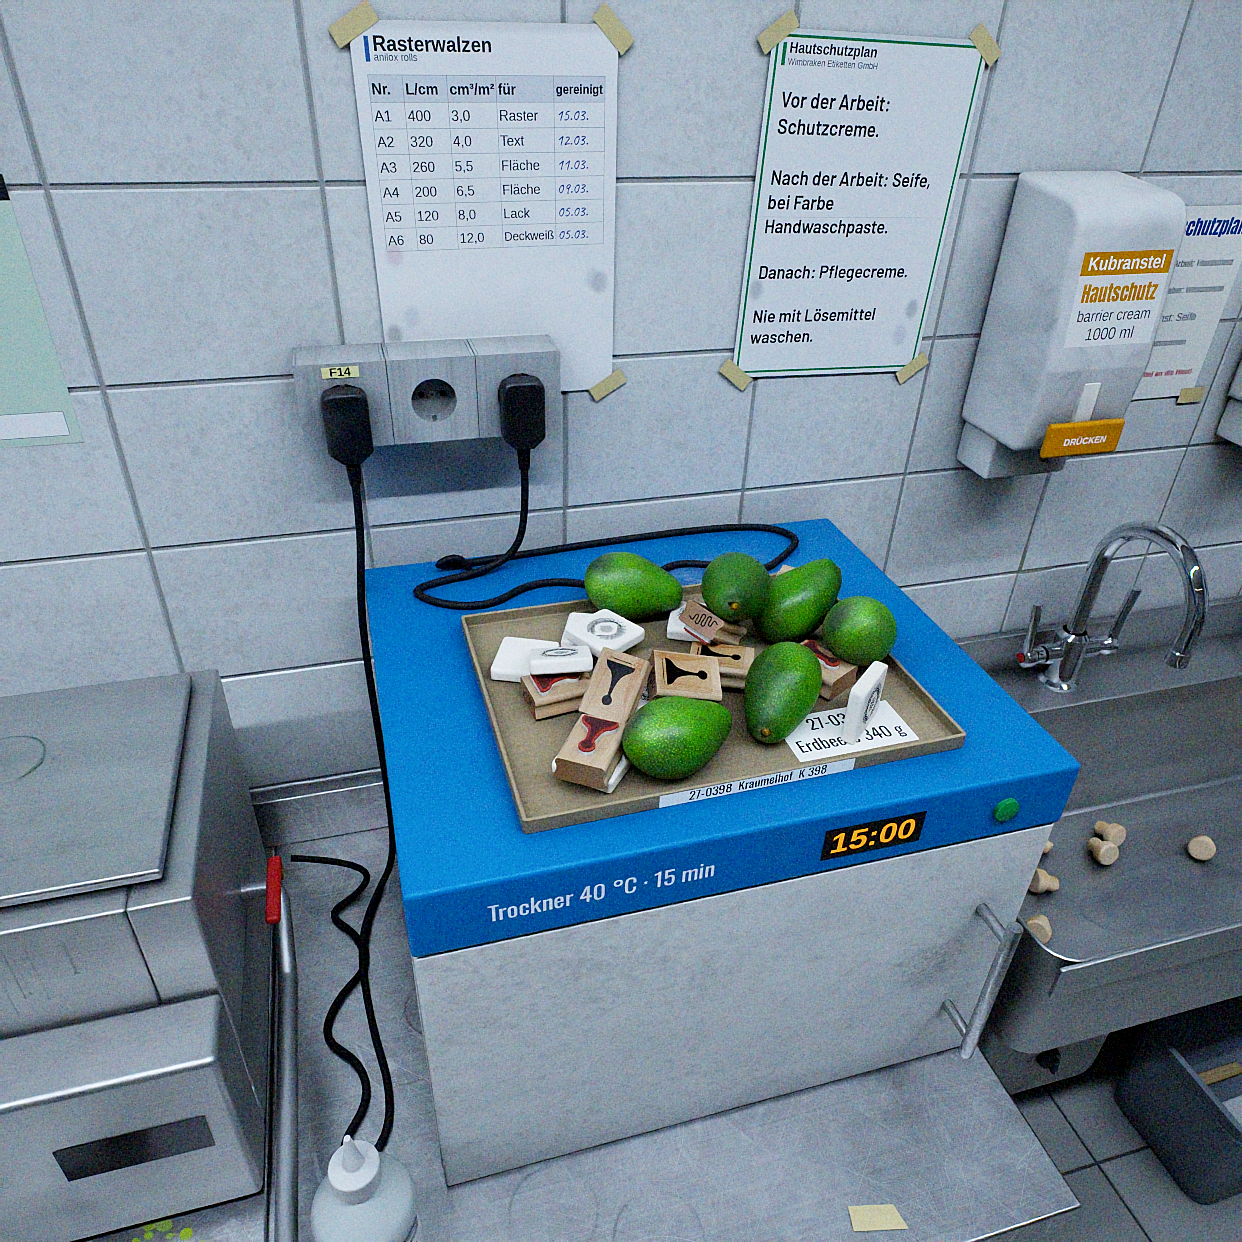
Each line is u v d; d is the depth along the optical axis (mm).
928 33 818
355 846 1087
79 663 915
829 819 648
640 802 636
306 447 808
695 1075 787
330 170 748
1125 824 1303
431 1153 799
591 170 799
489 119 757
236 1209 758
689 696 684
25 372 765
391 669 772
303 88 714
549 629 823
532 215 806
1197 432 1160
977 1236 757
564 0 732
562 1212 763
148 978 674
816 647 767
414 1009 913
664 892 641
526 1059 706
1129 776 1323
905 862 704
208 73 693
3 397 771
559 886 608
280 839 1079
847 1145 815
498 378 822
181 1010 684
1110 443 959
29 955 632
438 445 897
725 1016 750
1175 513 1226
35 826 680
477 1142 749
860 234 897
